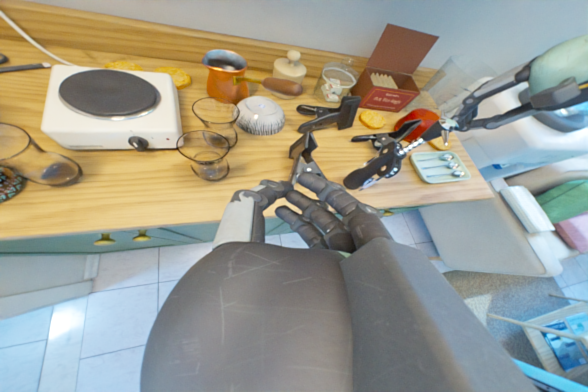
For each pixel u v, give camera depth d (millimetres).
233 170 339
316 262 52
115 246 697
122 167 298
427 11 397
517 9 415
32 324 807
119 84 284
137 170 301
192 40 377
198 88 394
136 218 275
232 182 330
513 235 889
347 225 119
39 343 791
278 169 361
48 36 342
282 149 382
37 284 669
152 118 286
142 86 292
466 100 272
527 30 465
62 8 318
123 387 796
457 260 1129
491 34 463
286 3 355
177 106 331
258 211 103
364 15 390
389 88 432
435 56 504
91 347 820
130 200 282
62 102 261
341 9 375
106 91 276
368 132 460
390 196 398
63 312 842
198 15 356
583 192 803
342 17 388
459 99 590
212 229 569
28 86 314
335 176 386
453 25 431
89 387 775
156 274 973
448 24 428
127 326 872
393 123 495
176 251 1033
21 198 253
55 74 278
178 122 312
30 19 317
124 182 290
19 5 301
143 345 860
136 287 934
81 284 837
